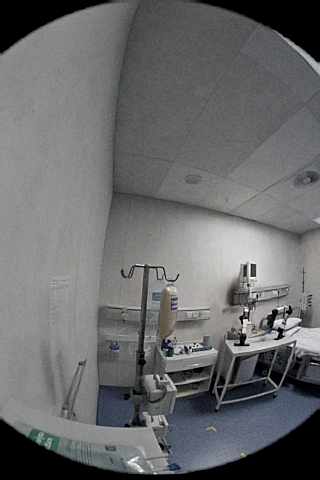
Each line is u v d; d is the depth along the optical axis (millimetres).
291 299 2538
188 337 1909
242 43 233
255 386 1265
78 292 775
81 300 849
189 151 1303
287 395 689
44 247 357
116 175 1760
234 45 272
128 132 1126
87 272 1017
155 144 1259
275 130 807
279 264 2614
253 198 1915
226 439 382
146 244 2087
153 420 387
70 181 481
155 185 1938
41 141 233
